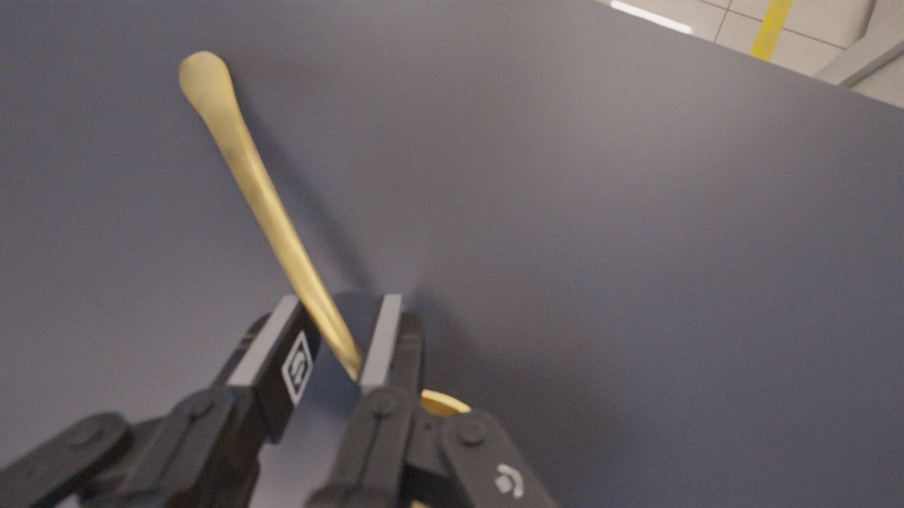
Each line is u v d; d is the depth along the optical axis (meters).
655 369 0.131
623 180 0.146
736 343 0.132
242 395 0.089
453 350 0.135
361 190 0.148
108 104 0.159
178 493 0.063
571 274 0.139
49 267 0.146
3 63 0.165
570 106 0.152
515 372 0.133
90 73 0.163
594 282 0.138
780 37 1.006
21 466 0.070
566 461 0.127
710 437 0.127
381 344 0.098
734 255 0.138
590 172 0.147
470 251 0.142
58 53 0.165
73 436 0.073
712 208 0.142
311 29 0.164
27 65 0.164
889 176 0.142
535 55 0.158
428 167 0.149
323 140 0.153
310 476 0.128
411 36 0.161
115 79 0.162
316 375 0.135
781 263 0.137
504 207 0.145
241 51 0.163
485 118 0.153
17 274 0.146
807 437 0.126
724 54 0.155
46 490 0.067
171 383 0.136
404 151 0.151
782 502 0.122
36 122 0.159
